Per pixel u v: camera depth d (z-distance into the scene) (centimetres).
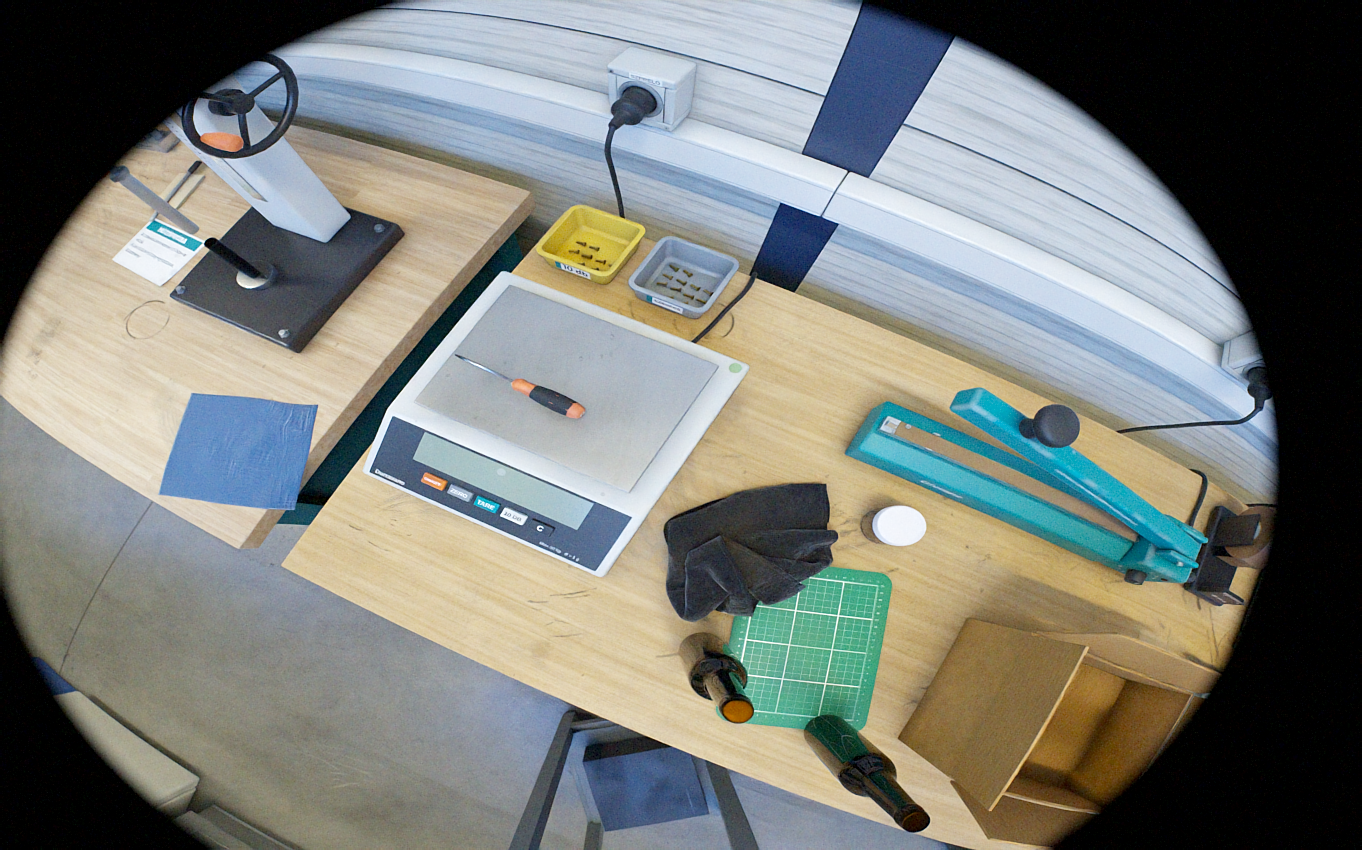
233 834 127.6
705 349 60.8
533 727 142.2
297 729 141.9
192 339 68.4
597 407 57.9
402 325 68.2
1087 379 71.8
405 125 79.3
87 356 68.2
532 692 144.0
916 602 63.2
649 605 63.4
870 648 61.9
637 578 64.0
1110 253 49.0
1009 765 40.7
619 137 60.0
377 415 87.0
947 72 37.9
